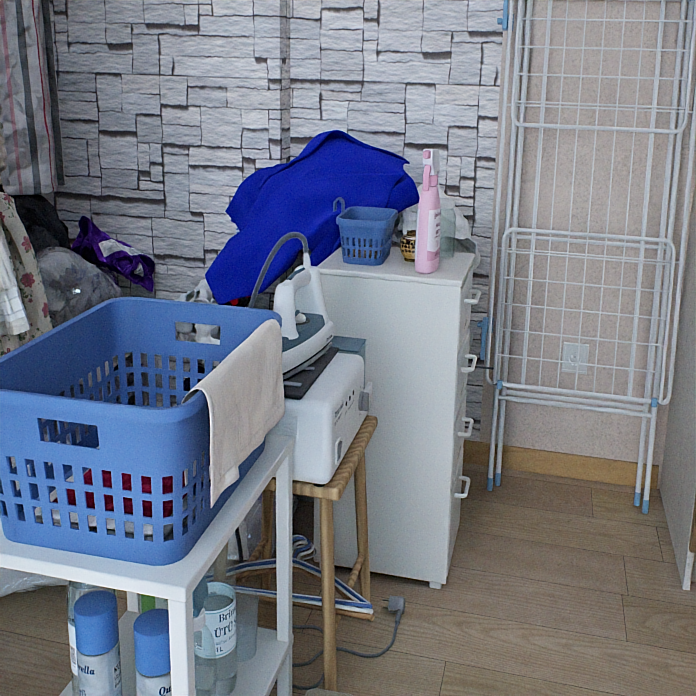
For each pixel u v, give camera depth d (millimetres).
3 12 2528
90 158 2847
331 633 1691
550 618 2080
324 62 2687
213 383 1144
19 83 2571
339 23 2648
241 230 2601
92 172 2857
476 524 2493
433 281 1985
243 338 1503
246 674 1531
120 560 1154
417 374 2052
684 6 2346
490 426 2829
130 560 1151
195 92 2702
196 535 1197
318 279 1786
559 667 1913
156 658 1200
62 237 2654
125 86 2756
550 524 2504
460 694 1822
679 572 2275
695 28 2330
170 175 2788
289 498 1552
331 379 1664
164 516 1209
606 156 2543
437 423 2068
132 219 2860
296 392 1570
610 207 2573
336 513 2194
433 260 2022
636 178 2536
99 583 1130
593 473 2765
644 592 2194
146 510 1222
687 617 2099
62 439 1367
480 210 2672
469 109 2609
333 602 1684
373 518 2171
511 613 2095
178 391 1548
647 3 2421
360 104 2689
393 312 2031
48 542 1175
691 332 2362
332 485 1613
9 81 2561
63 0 2742
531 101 2455
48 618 2028
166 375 1549
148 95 2744
